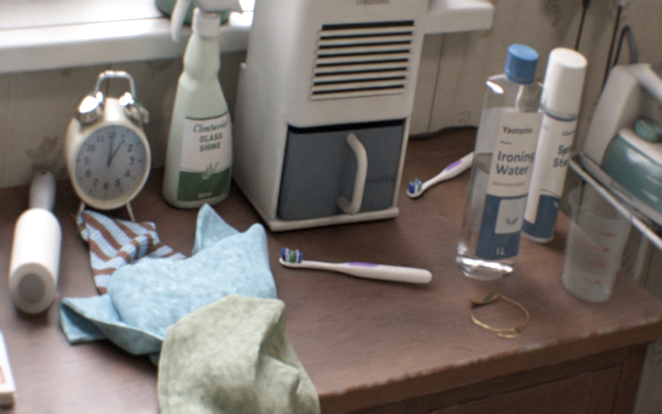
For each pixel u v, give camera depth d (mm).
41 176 1977
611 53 2448
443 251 2105
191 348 1771
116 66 2063
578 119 2557
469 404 1968
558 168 2138
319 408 1793
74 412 1692
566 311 2046
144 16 2063
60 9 2031
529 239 2174
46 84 2018
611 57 2451
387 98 2053
